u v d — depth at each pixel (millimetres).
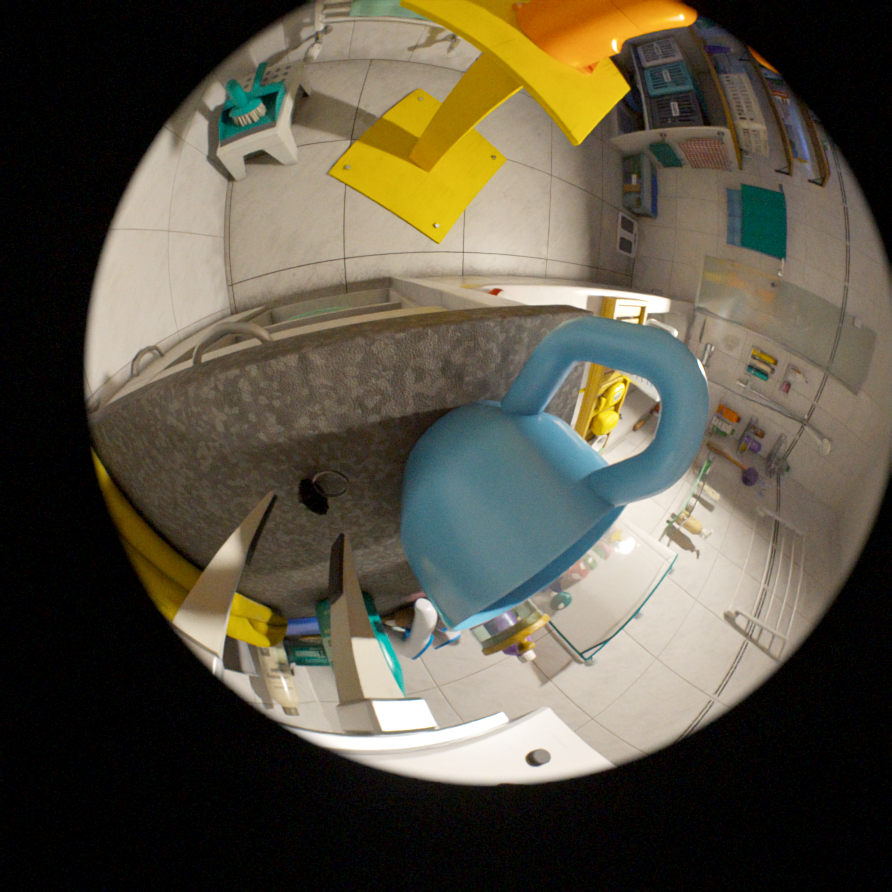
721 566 358
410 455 105
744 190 485
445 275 850
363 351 83
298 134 301
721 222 789
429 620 178
